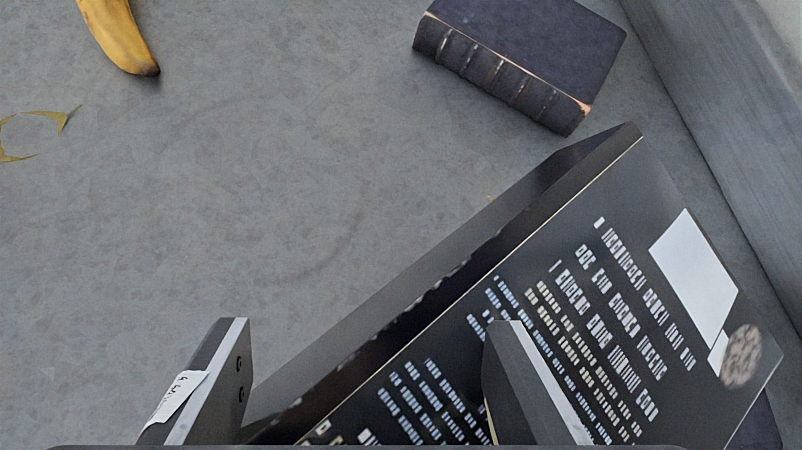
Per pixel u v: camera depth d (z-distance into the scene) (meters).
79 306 0.316
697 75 0.424
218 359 0.117
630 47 0.471
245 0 0.418
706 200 0.424
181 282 0.331
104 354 0.309
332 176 0.375
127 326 0.317
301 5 0.425
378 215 0.371
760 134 0.385
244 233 0.350
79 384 0.301
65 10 0.387
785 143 0.369
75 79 0.369
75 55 0.375
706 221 0.416
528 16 0.411
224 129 0.374
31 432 0.289
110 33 0.357
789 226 0.379
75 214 0.335
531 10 0.413
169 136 0.365
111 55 0.362
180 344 0.318
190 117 0.373
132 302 0.322
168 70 0.384
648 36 0.463
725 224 0.418
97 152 0.352
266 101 0.388
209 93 0.383
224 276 0.337
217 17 0.408
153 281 0.329
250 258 0.344
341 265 0.353
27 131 0.350
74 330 0.311
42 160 0.344
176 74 0.384
